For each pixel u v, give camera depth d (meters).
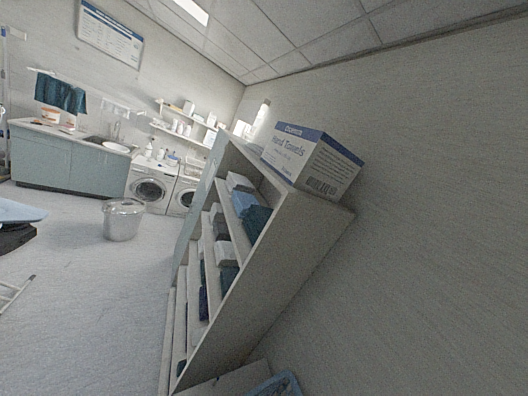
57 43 1.929
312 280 0.840
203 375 0.939
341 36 0.892
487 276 0.422
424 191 0.565
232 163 1.341
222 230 1.191
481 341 0.406
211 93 2.766
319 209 0.599
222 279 0.879
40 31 1.847
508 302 0.390
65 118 2.246
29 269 1.447
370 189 0.716
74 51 2.005
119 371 1.194
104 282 1.618
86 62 2.082
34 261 1.510
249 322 0.835
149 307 1.610
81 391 1.056
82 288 1.501
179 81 2.528
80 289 1.489
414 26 0.667
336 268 0.752
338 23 0.826
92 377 1.120
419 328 0.496
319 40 0.995
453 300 0.457
